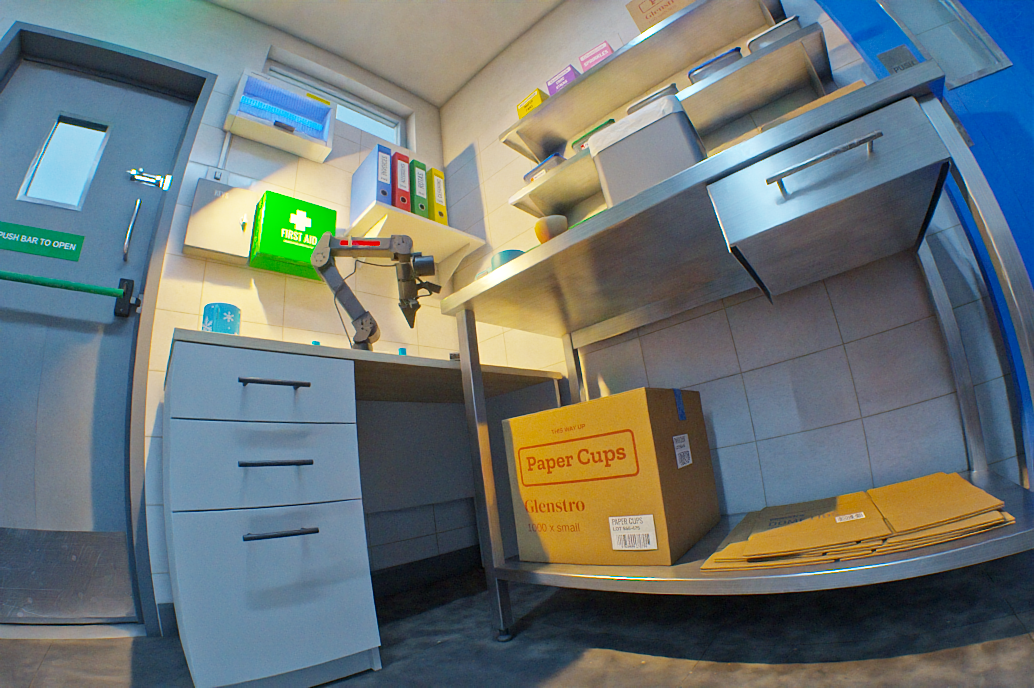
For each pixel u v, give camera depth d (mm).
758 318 1079
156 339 1046
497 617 899
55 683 394
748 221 604
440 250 1914
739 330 1116
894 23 660
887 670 371
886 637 453
